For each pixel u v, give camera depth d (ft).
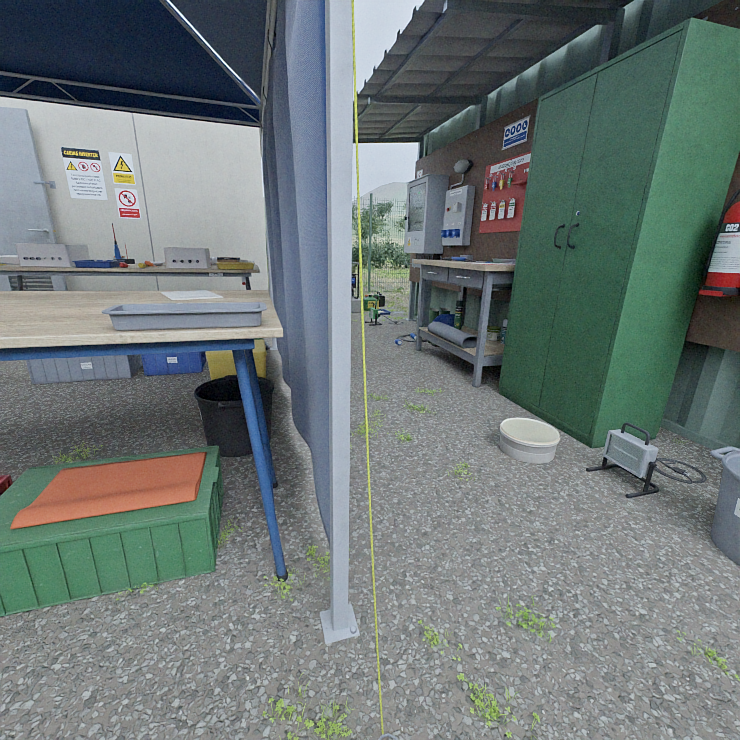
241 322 2.576
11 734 2.567
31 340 2.221
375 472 5.581
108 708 2.708
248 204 14.610
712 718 2.748
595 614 3.487
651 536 4.468
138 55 8.613
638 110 5.309
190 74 9.205
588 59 8.471
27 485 3.934
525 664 3.050
